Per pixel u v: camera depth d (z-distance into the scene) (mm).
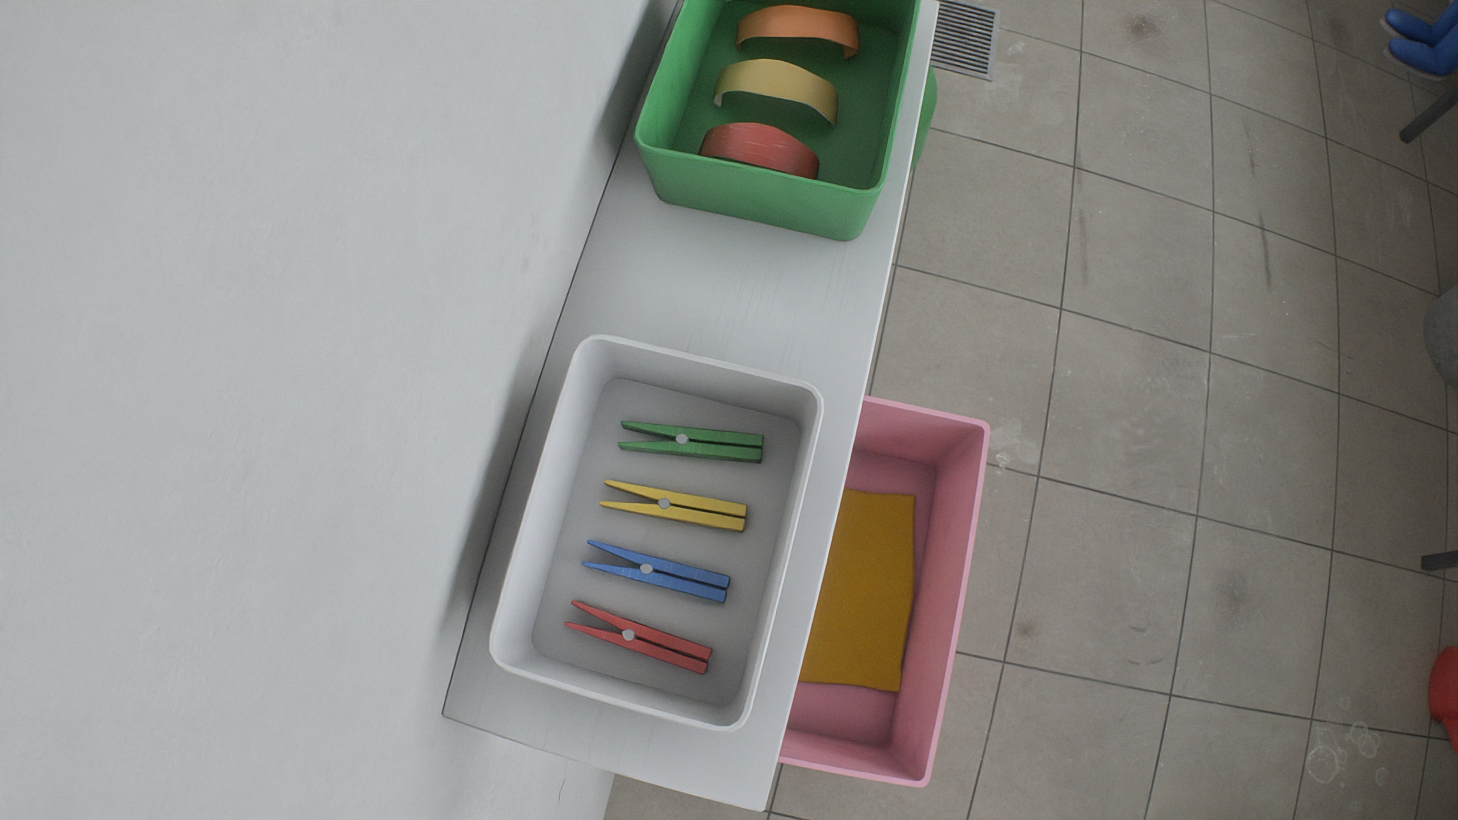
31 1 93
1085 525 1201
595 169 419
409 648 320
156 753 165
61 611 131
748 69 432
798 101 427
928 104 1213
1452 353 1196
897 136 449
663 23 466
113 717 149
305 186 187
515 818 567
